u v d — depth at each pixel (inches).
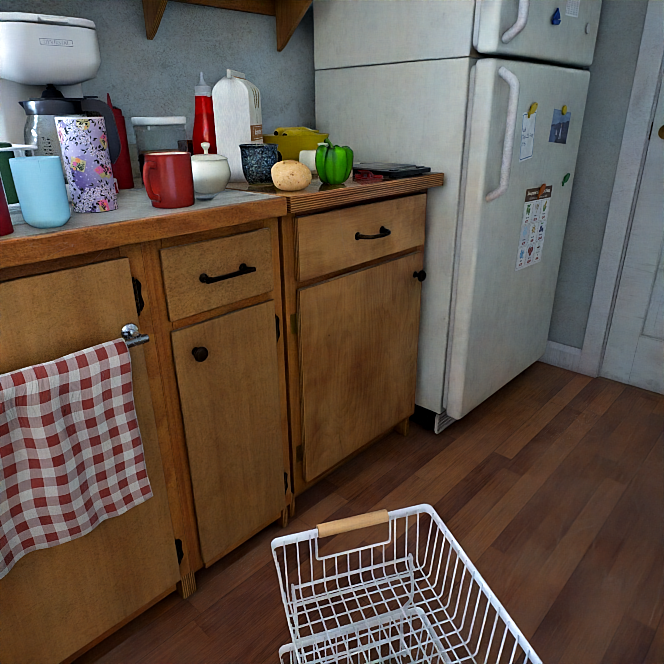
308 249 47.76
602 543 54.84
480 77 53.96
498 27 51.64
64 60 38.15
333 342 53.90
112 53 53.50
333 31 64.90
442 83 57.01
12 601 35.43
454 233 61.40
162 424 41.22
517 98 53.40
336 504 60.86
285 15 64.26
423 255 63.36
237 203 40.01
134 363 37.51
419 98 59.43
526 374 90.31
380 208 53.81
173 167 36.90
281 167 45.08
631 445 70.81
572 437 72.73
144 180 35.84
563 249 86.90
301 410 53.73
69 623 39.17
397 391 65.74
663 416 77.39
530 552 53.85
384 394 63.69
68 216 32.36
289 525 57.84
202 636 45.60
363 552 54.15
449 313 65.42
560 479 64.47
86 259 33.58
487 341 68.89
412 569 38.49
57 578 37.47
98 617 40.97
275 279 45.97
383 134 64.18
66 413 32.23
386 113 63.02
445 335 66.46
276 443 51.04
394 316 60.86
